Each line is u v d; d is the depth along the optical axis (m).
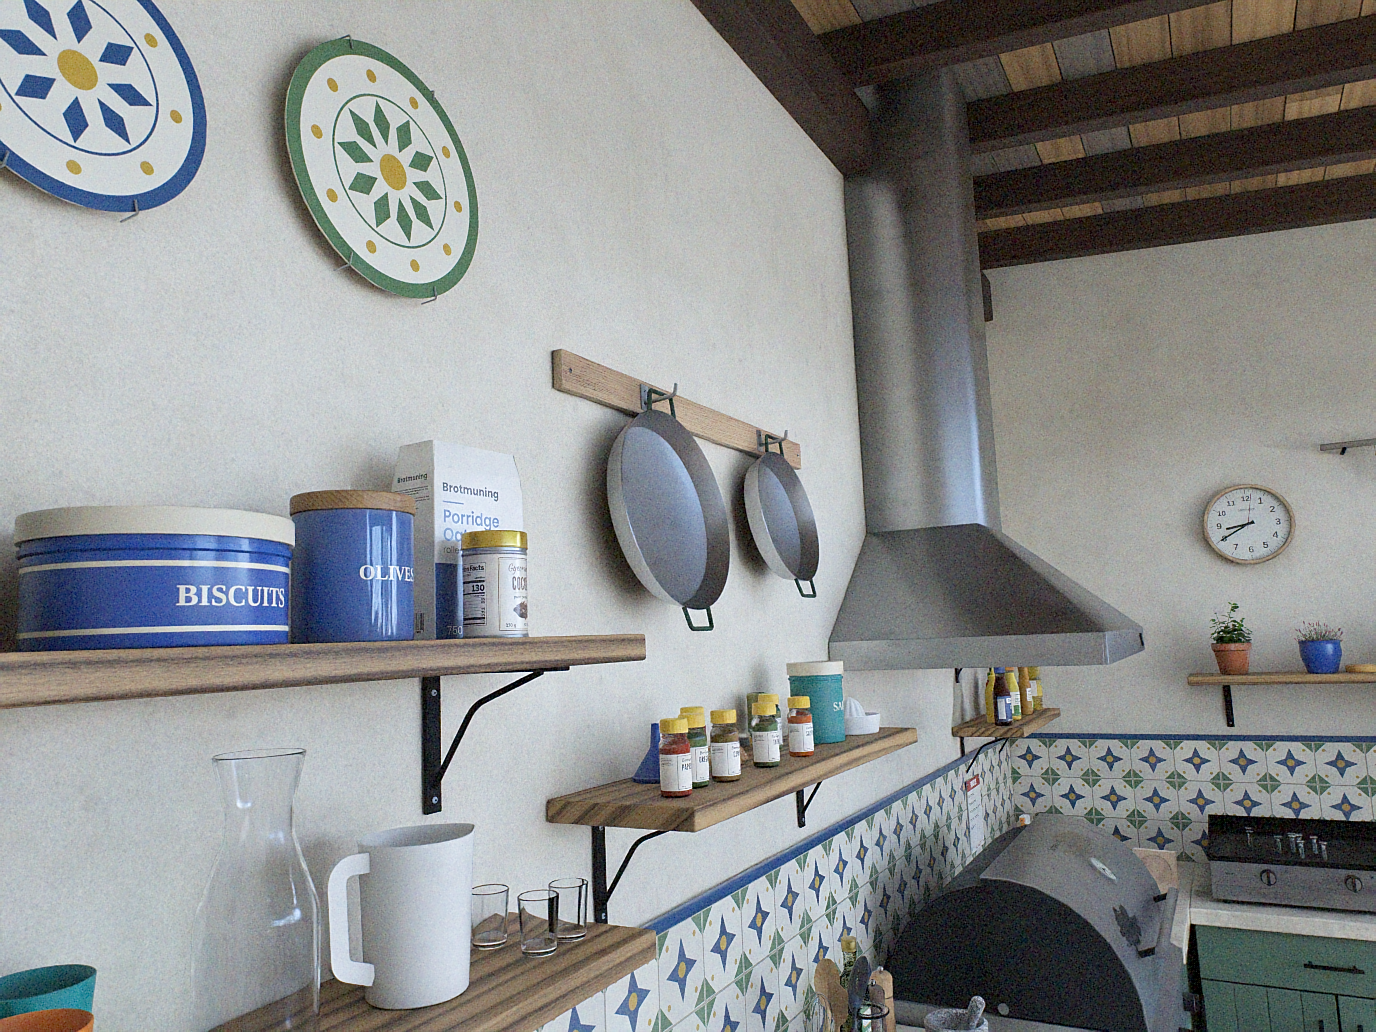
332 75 1.077
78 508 0.662
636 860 1.504
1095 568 3.857
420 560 1.027
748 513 1.880
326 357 1.066
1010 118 2.913
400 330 1.170
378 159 1.127
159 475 0.884
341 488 1.067
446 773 1.165
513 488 1.128
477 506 1.075
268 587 0.735
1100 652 2.014
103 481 0.839
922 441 2.587
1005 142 2.946
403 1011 0.887
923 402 2.596
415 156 1.182
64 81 0.815
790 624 2.125
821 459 2.396
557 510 1.413
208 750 0.899
